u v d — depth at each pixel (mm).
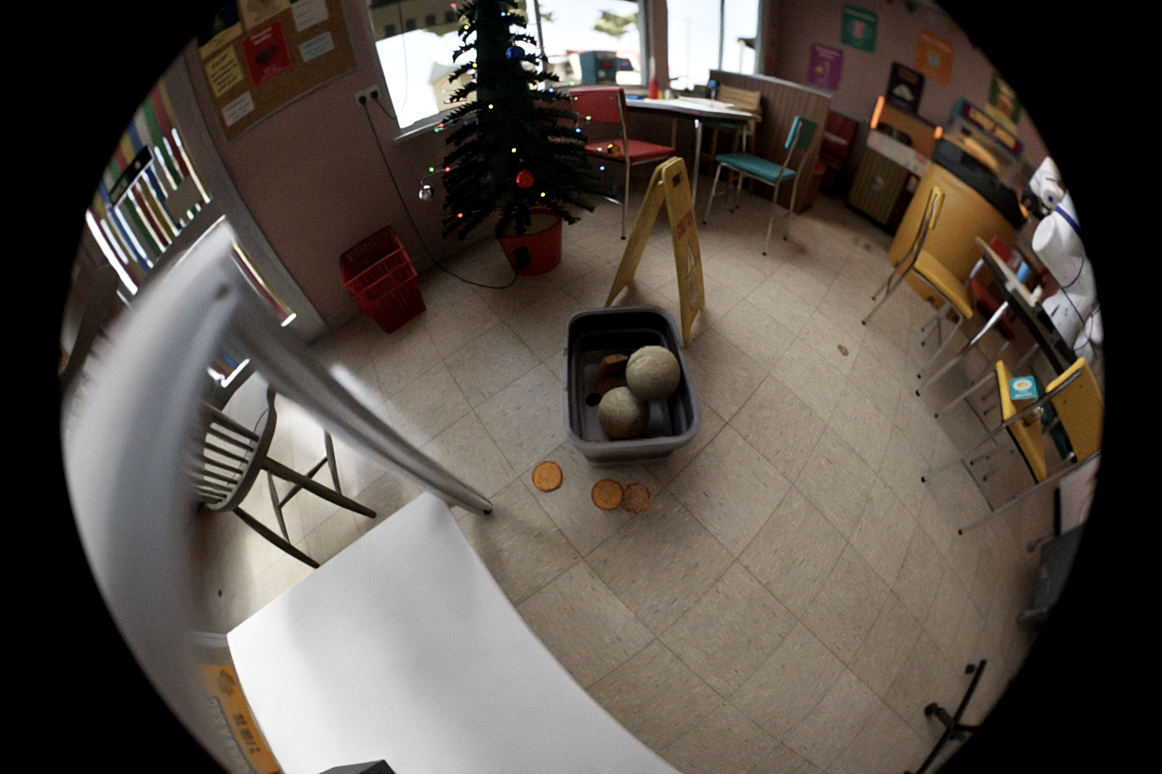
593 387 991
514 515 784
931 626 308
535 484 825
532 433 924
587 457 777
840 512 663
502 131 794
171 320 53
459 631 426
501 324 1207
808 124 798
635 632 582
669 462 836
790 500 720
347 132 754
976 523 369
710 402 933
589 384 1006
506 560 712
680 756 337
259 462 436
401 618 431
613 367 947
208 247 90
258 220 691
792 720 327
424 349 1173
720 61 1516
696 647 536
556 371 1049
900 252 1311
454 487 579
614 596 643
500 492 824
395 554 513
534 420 949
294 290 1037
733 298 1206
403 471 441
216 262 101
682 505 762
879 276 1334
